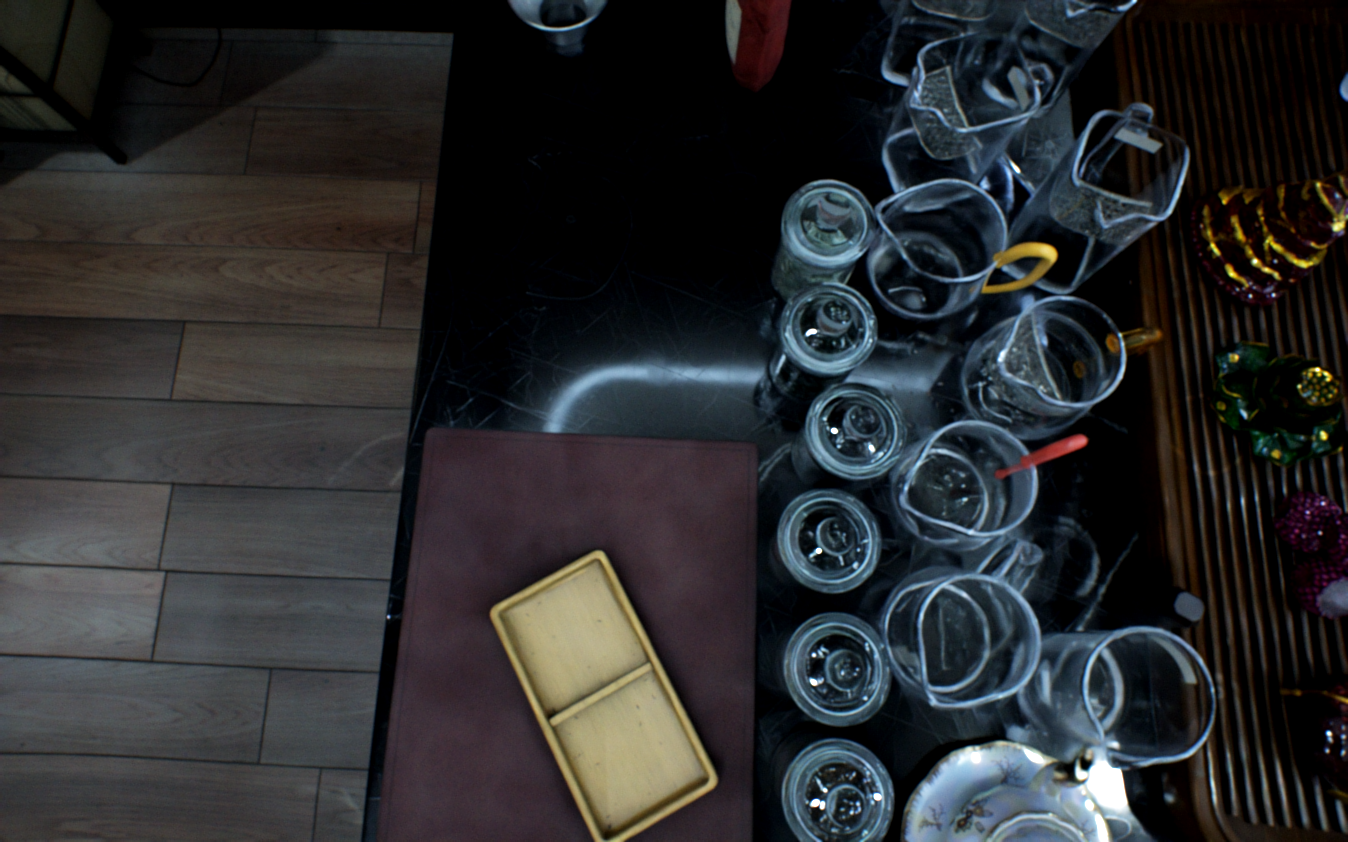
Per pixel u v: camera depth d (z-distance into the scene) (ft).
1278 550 2.133
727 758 2.166
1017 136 2.626
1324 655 2.069
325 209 5.587
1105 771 2.169
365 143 5.711
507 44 2.708
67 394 5.271
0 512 5.085
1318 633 2.085
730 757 2.167
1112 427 2.396
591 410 2.407
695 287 2.502
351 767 4.733
